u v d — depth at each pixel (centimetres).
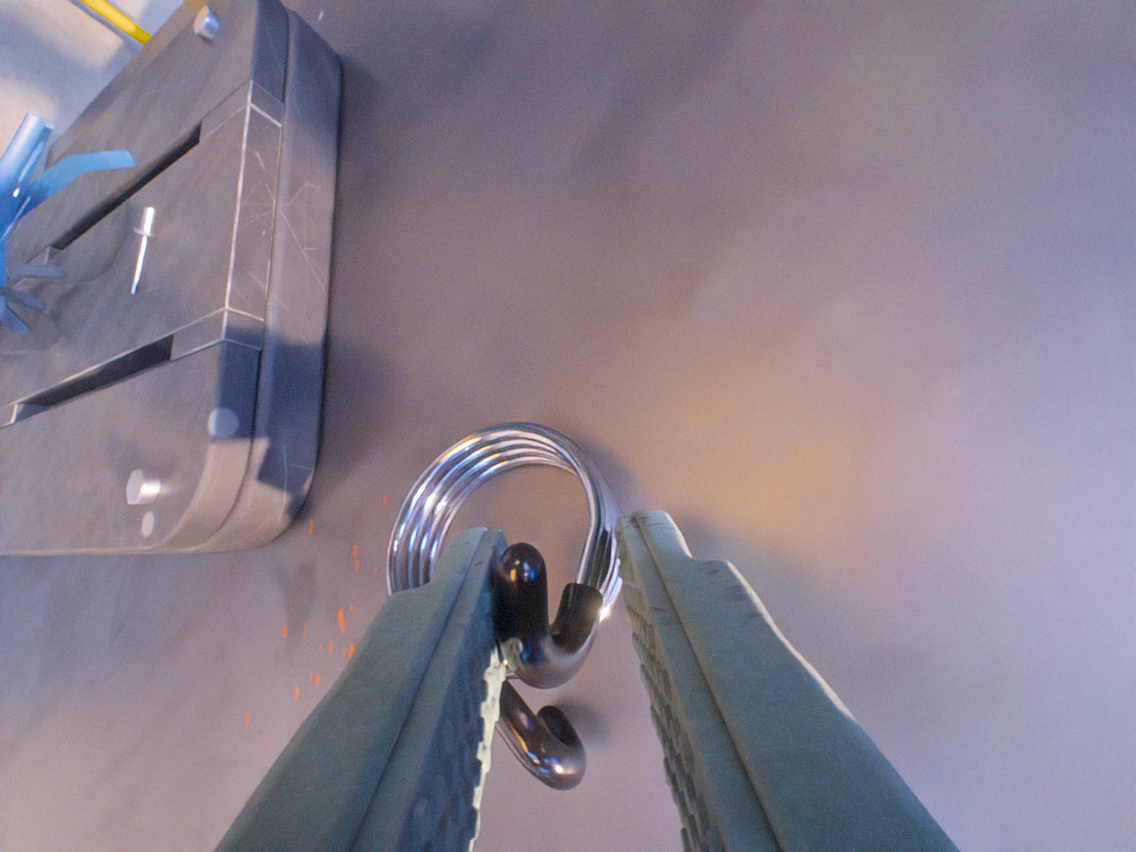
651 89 14.4
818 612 10.1
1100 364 8.7
